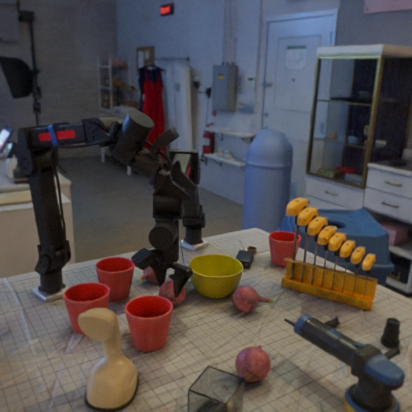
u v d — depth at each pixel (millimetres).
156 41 6844
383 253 2112
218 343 1053
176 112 6242
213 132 5609
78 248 4023
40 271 1204
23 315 1145
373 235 2114
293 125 4598
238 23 5126
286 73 4581
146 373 940
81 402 852
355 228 2263
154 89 6495
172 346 1035
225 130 5331
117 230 4508
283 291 1318
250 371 888
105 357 865
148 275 1302
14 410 827
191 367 964
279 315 1185
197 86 5659
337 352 880
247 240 1716
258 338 1078
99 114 8267
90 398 835
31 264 2882
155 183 938
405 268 3304
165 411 836
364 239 2108
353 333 1112
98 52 7962
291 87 4548
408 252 3246
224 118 5613
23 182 3208
